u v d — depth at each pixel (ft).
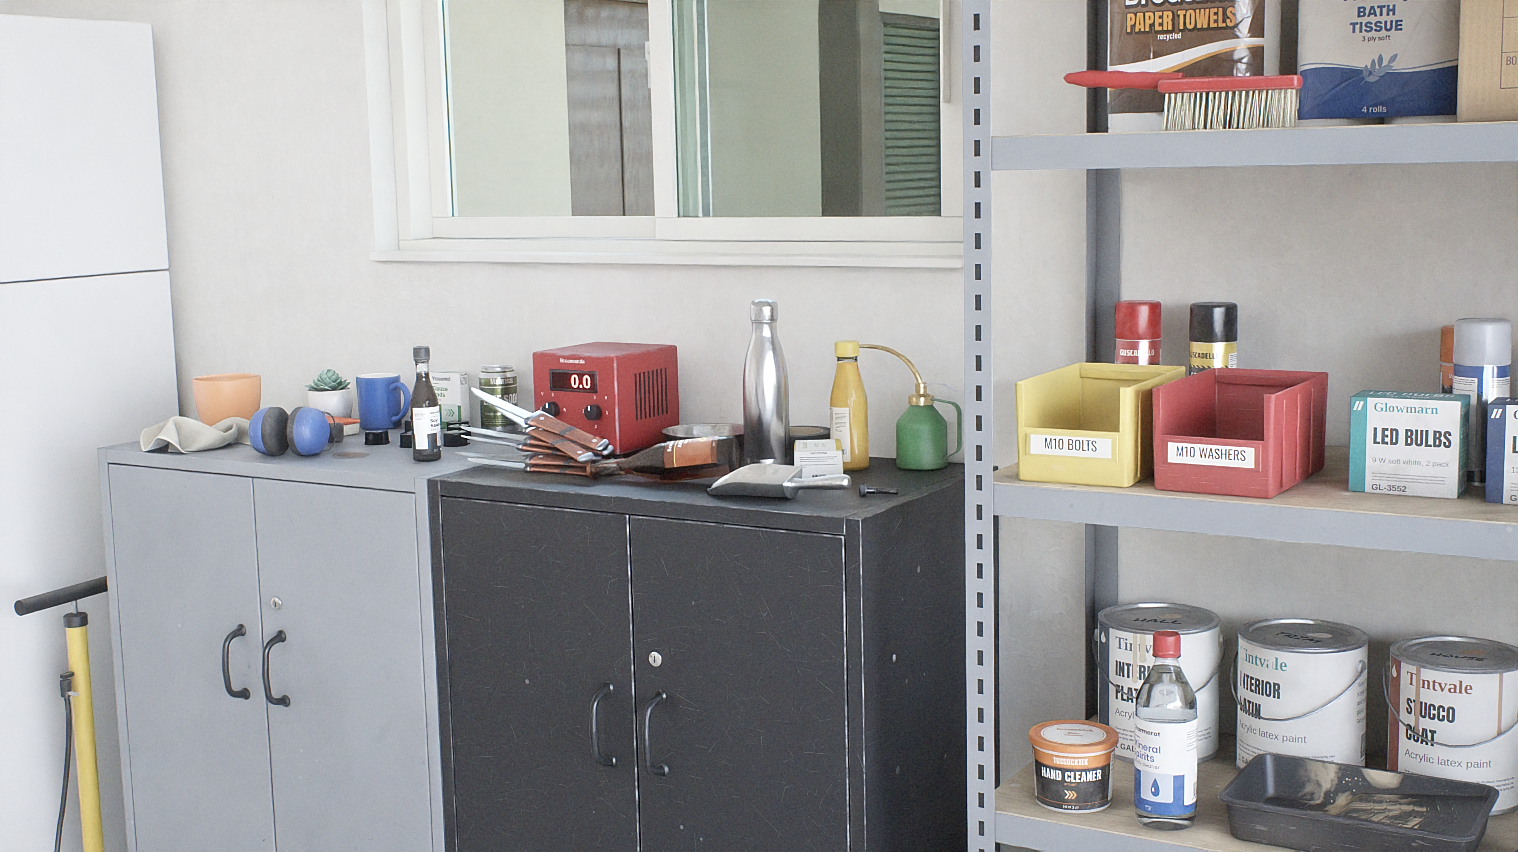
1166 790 7.447
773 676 8.263
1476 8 6.554
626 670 8.693
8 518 11.005
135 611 10.467
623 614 8.656
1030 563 9.164
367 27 10.973
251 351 11.804
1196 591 8.736
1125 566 8.905
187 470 10.123
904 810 8.451
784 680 8.236
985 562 7.618
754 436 8.997
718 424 9.896
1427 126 6.495
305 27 11.184
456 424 10.586
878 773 8.200
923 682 8.551
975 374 7.525
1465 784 7.457
